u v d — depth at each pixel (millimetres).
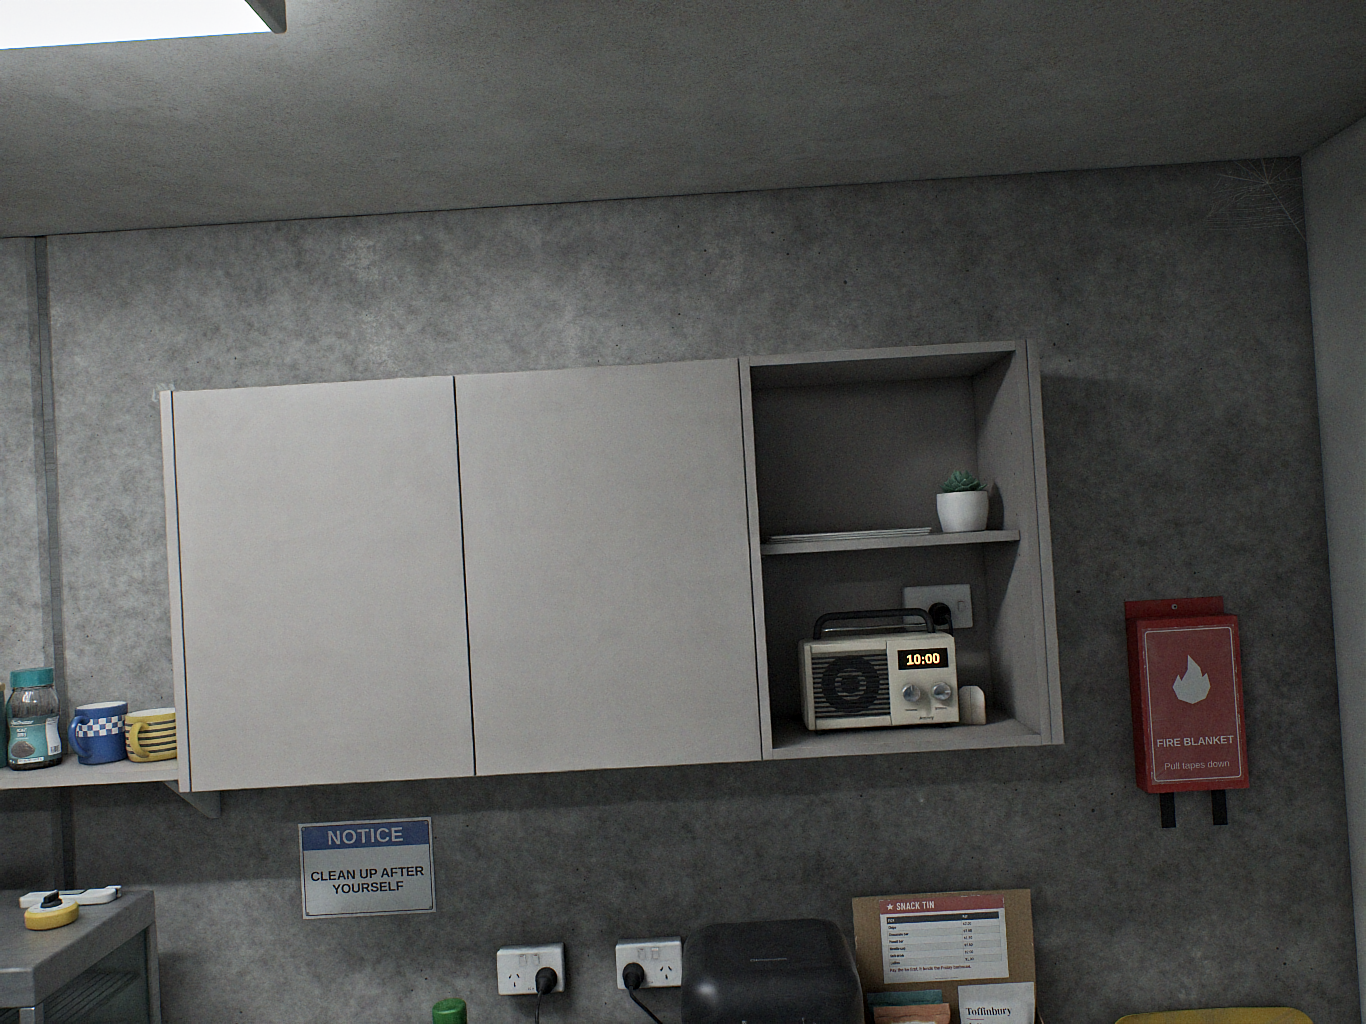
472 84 1471
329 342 2019
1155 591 1985
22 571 2021
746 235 2010
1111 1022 1971
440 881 1996
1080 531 1989
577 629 1701
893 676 1777
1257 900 1970
